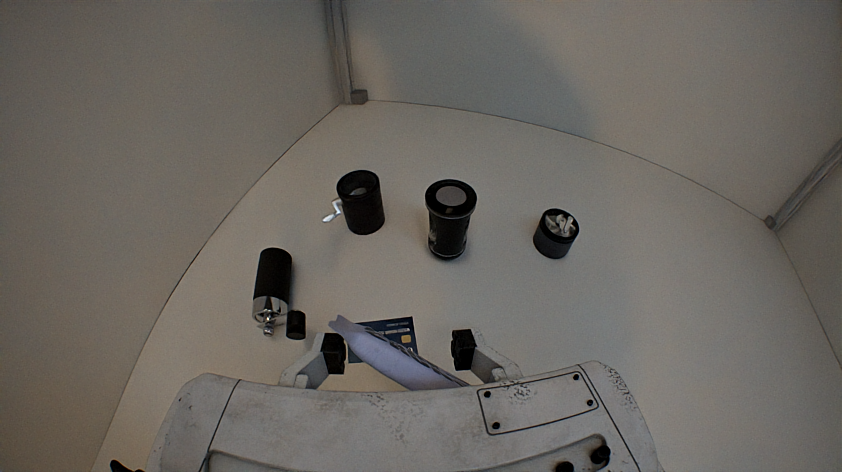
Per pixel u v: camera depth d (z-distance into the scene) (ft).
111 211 0.723
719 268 1.195
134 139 0.770
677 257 1.290
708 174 1.691
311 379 0.393
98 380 0.581
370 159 1.878
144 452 0.560
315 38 1.834
